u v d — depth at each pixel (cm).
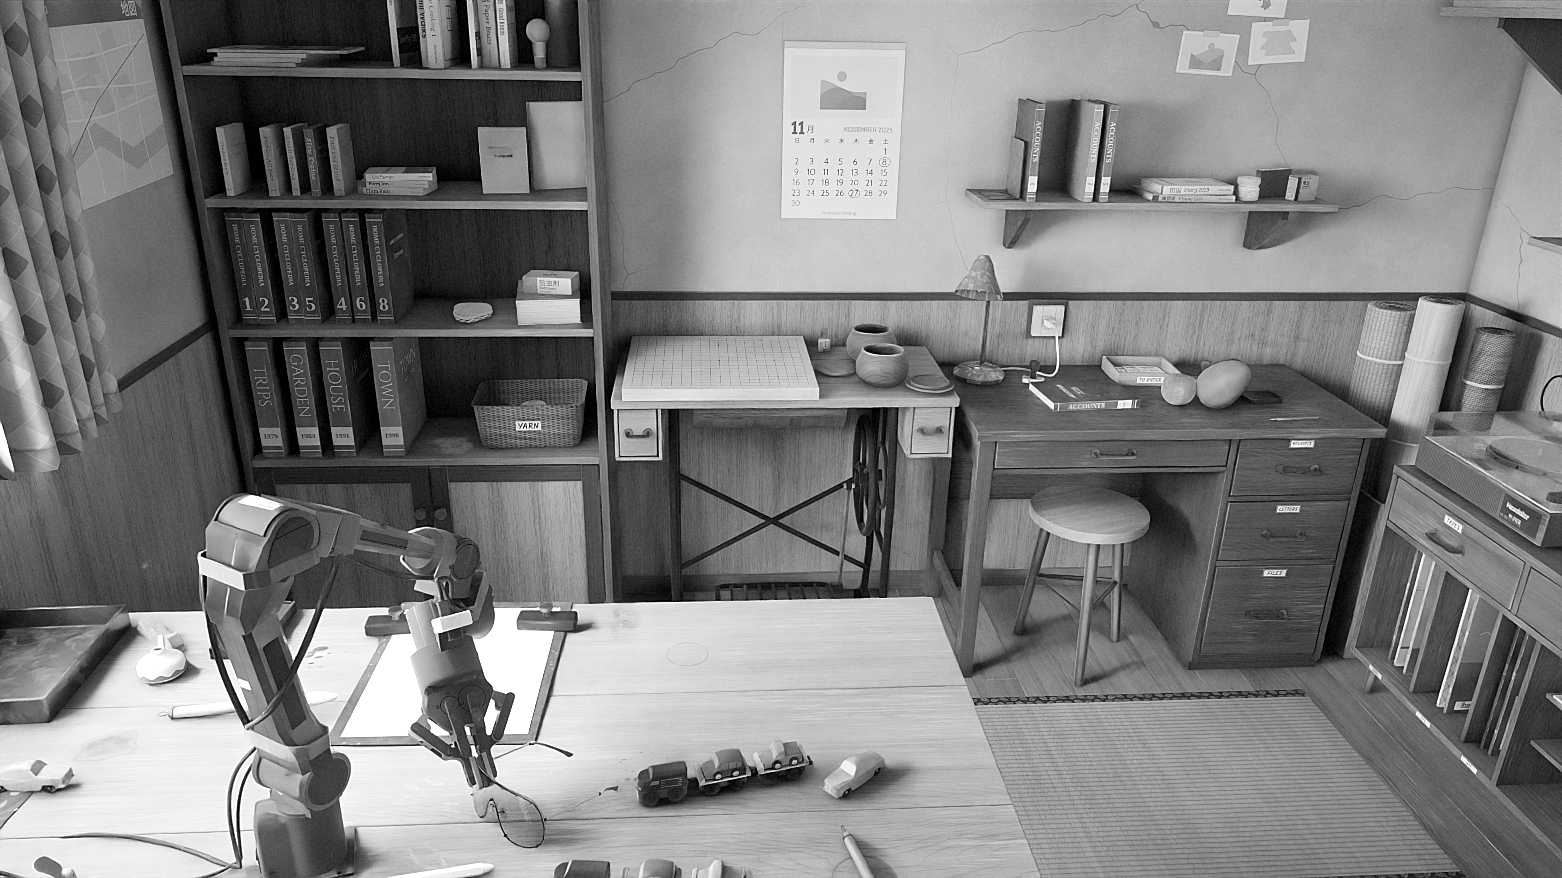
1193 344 304.9
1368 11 275.0
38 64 180.4
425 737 124.7
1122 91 278.0
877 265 290.3
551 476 273.3
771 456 308.4
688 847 125.6
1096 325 300.7
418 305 276.7
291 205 244.5
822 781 136.6
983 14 268.7
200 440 250.0
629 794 133.7
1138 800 241.0
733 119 273.7
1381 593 273.8
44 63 180.5
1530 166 281.9
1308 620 284.9
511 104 267.3
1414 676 260.3
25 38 173.8
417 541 124.4
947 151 280.4
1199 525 281.6
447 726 126.5
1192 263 296.3
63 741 141.0
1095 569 273.2
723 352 278.2
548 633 166.4
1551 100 274.8
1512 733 225.5
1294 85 280.5
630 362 269.1
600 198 259.7
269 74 234.0
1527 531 224.2
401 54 244.5
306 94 263.1
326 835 119.0
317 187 247.7
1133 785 245.7
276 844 117.5
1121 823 234.1
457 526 277.1
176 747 140.3
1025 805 238.8
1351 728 267.5
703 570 320.3
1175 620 296.4
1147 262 295.3
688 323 292.2
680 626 169.7
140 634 163.8
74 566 199.4
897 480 314.0
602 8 262.0
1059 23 270.7
